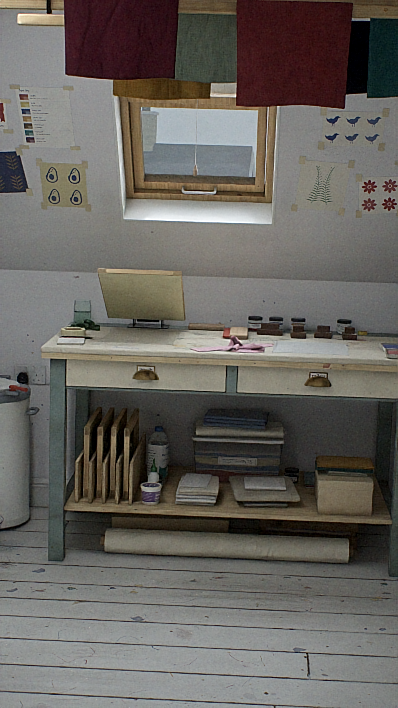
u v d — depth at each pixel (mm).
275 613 4292
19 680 3678
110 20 3080
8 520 5126
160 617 4221
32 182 4968
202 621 4196
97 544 4999
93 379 4649
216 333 5111
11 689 3614
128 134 4911
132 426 4936
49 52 4471
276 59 3066
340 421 5407
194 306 5358
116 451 4866
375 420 5398
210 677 3741
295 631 4131
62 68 4523
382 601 4442
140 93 3474
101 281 4842
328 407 5400
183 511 4733
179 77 3338
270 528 5055
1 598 4356
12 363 5441
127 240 5191
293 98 3084
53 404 4670
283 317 5345
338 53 3062
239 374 4617
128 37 3077
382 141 4699
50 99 4635
